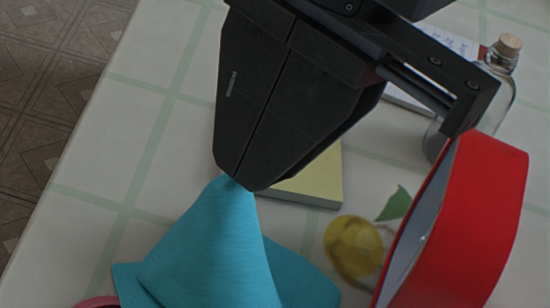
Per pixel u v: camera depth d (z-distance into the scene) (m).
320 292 0.464
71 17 1.817
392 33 0.311
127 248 0.491
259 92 0.360
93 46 1.761
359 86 0.321
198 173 0.531
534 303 0.486
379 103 0.586
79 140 0.541
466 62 0.310
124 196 0.515
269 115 0.360
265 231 0.506
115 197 0.514
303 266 0.472
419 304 0.393
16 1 1.838
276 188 0.517
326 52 0.323
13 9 1.820
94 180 0.521
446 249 0.375
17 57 1.723
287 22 0.332
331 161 0.535
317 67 0.329
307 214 0.516
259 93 0.360
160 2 0.637
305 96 0.344
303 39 0.329
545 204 0.538
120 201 0.512
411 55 0.303
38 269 0.477
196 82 0.583
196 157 0.539
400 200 0.530
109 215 0.505
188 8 0.635
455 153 0.402
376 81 0.330
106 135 0.545
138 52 0.598
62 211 0.504
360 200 0.527
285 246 0.500
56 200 0.509
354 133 0.564
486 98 0.300
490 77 0.305
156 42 0.607
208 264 0.404
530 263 0.506
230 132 0.378
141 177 0.525
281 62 0.347
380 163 0.549
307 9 0.332
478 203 0.381
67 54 1.740
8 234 1.443
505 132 0.579
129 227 0.500
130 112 0.560
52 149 1.572
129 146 0.541
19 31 1.775
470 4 0.675
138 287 0.469
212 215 0.398
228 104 0.375
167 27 0.619
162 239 0.459
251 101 0.365
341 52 0.318
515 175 0.394
